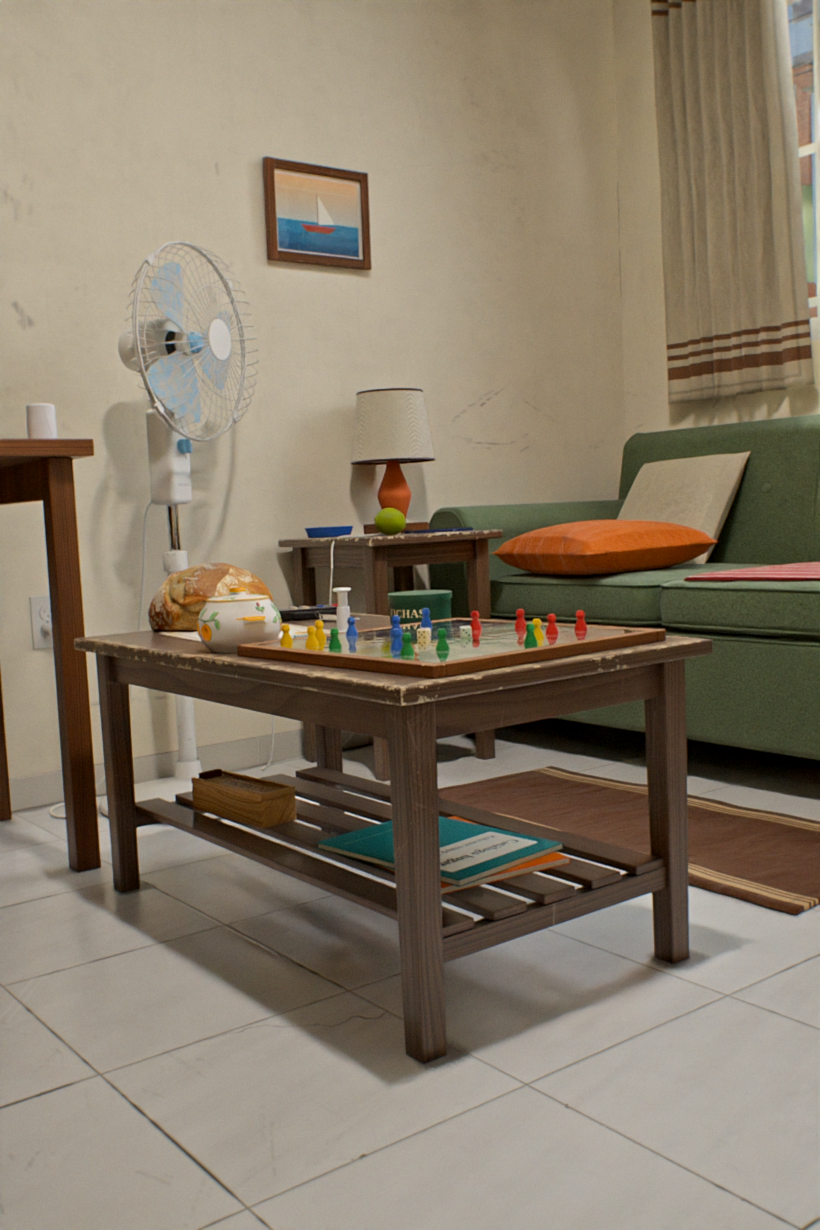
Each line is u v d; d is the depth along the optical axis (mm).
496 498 3317
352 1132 1142
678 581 2493
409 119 3082
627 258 3554
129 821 1926
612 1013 1382
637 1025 1347
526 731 3157
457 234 3194
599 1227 974
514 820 1729
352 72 2970
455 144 3177
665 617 2504
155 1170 1091
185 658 1594
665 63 3235
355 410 3017
